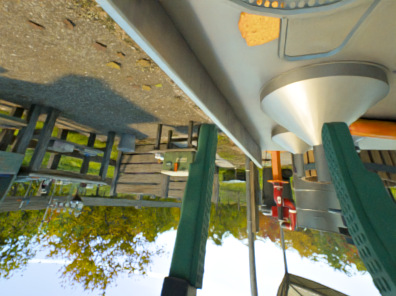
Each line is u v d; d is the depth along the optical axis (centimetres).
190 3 23.6
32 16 147.1
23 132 269.4
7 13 148.9
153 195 544.8
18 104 289.3
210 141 15.5
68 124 354.5
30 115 276.8
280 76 34.7
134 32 19.7
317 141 34.7
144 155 434.1
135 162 438.7
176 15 25.2
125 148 393.6
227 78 36.5
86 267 1007.3
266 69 33.5
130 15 19.0
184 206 12.9
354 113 33.1
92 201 412.6
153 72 193.1
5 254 770.0
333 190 270.2
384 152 101.5
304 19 24.7
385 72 32.9
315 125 33.8
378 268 10.1
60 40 164.5
